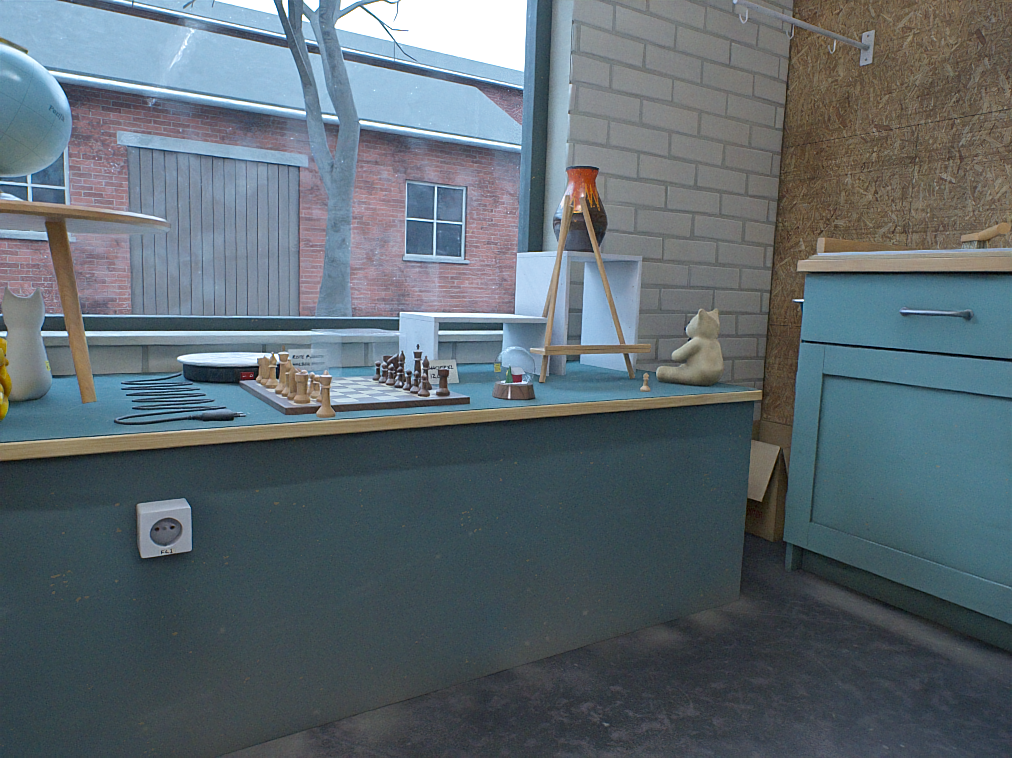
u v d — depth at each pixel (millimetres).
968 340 1452
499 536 1283
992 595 1431
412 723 1156
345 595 1137
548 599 1361
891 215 2207
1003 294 1395
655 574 1510
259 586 1061
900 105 2172
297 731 1121
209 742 1050
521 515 1303
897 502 1595
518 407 1249
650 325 2299
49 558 912
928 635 1526
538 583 1344
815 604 1661
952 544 1500
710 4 2269
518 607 1325
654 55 2170
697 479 1543
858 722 1202
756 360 2597
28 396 1133
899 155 2180
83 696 953
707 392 1515
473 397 1333
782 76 2484
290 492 1069
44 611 916
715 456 1565
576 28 2010
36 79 1085
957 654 1447
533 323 1741
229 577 1036
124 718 983
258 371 1422
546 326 1688
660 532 1502
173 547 949
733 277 2476
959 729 1192
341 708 1157
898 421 1587
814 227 2432
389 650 1191
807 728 1180
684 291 2360
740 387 1618
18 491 886
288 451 1060
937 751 1131
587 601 1416
